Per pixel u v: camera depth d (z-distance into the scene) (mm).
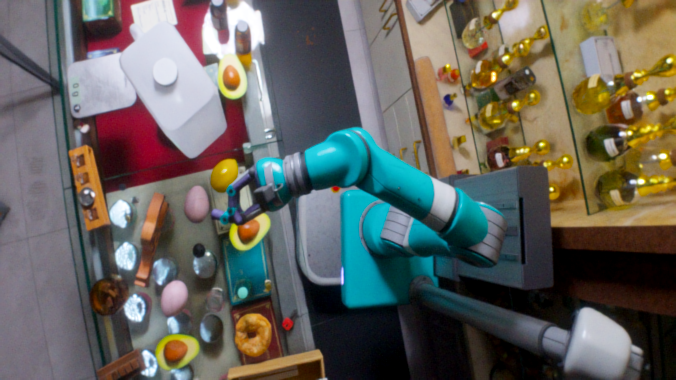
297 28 1914
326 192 1627
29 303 1510
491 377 1442
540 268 755
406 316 1931
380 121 1986
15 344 1477
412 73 1425
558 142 1181
